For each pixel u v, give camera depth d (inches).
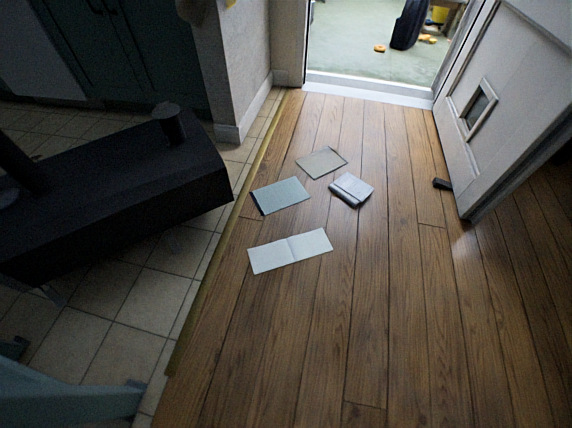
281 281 33.14
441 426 23.94
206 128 52.24
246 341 28.77
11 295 30.77
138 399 24.34
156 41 38.99
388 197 41.93
